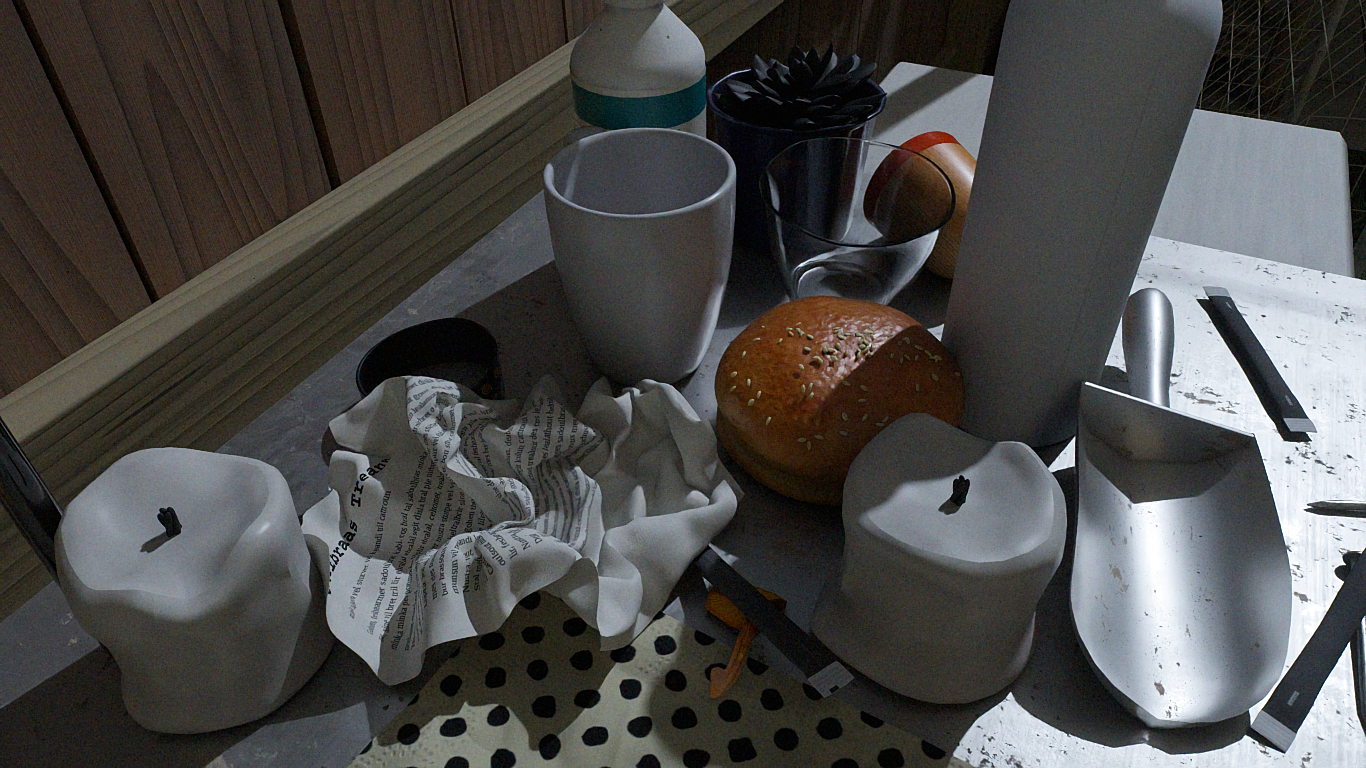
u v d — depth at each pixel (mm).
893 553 286
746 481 405
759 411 382
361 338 489
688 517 354
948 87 1011
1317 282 511
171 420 527
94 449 490
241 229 581
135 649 285
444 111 719
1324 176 846
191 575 288
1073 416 410
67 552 290
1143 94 312
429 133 700
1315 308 493
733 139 507
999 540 284
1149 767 304
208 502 310
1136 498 390
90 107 477
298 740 317
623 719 319
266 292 563
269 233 594
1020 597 287
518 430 382
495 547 323
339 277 614
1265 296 502
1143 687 323
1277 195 821
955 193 486
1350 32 3091
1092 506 372
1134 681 323
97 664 342
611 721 319
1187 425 388
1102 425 400
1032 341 380
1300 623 345
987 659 311
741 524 387
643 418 401
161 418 521
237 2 535
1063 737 313
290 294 580
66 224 482
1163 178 341
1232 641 331
